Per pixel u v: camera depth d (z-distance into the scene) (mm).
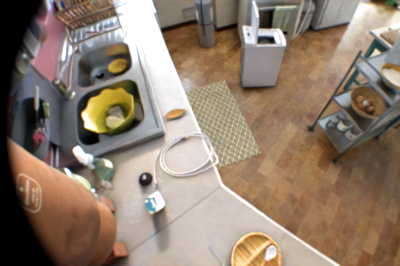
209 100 2220
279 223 1589
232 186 1738
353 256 1451
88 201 474
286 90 2329
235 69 2490
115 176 816
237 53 2648
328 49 2758
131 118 1005
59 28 1254
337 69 2547
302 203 1674
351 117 1506
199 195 789
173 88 1076
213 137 1979
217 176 831
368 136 1836
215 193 795
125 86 1108
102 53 1250
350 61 2644
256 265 661
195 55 2609
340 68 2560
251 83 2275
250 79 2219
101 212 599
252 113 2149
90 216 455
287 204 1668
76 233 391
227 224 736
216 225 734
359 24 3169
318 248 1489
